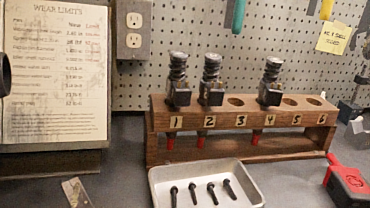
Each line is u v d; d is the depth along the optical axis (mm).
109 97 547
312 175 594
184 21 631
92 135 519
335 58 799
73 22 516
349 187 504
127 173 518
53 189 460
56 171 491
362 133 707
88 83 520
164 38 634
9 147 450
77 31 518
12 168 482
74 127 510
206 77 531
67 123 506
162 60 654
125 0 537
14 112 481
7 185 453
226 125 549
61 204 436
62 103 505
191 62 677
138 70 648
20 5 490
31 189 453
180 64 486
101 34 531
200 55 676
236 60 710
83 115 515
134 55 586
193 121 523
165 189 490
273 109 574
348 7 740
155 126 504
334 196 526
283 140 681
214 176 540
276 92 527
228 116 541
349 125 747
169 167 507
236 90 748
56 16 508
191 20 634
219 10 643
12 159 479
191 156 572
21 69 487
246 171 525
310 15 717
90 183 483
